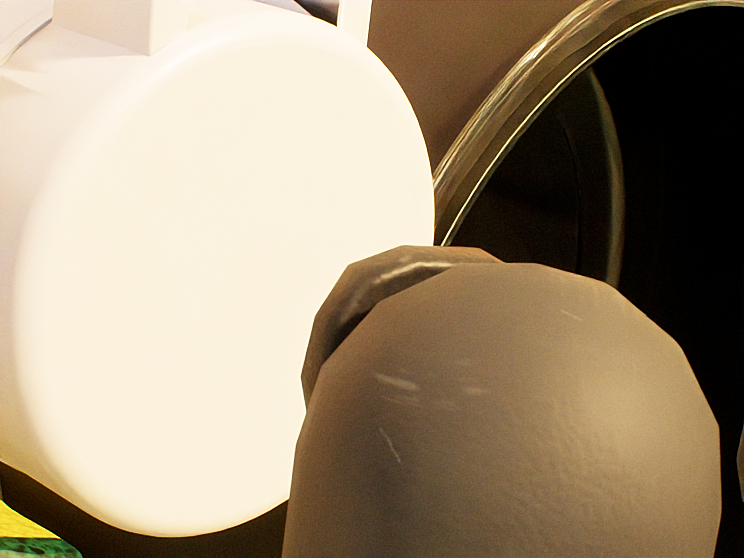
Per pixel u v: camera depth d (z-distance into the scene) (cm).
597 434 6.5
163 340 14.5
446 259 7.7
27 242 13.4
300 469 7.2
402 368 6.7
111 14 14.0
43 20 14.7
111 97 13.5
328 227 15.6
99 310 13.9
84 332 13.9
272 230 15.1
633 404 6.7
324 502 6.8
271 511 20.7
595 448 6.5
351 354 7.1
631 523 6.5
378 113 15.6
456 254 7.8
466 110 20.5
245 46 14.2
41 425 13.9
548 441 6.5
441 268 7.7
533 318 6.8
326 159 15.3
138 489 14.8
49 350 13.7
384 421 6.6
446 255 7.8
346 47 15.1
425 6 21.7
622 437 6.6
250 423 15.6
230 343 15.1
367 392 6.8
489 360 6.6
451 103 20.6
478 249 8.0
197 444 15.2
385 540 6.6
